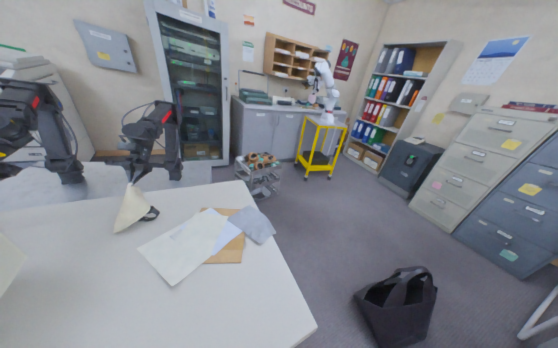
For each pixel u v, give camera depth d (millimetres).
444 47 2365
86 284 575
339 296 1375
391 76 3083
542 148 1697
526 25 2155
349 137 3694
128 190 689
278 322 553
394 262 1728
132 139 702
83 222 737
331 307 1304
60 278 584
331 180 2841
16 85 803
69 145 913
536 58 2109
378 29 3325
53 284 572
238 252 709
